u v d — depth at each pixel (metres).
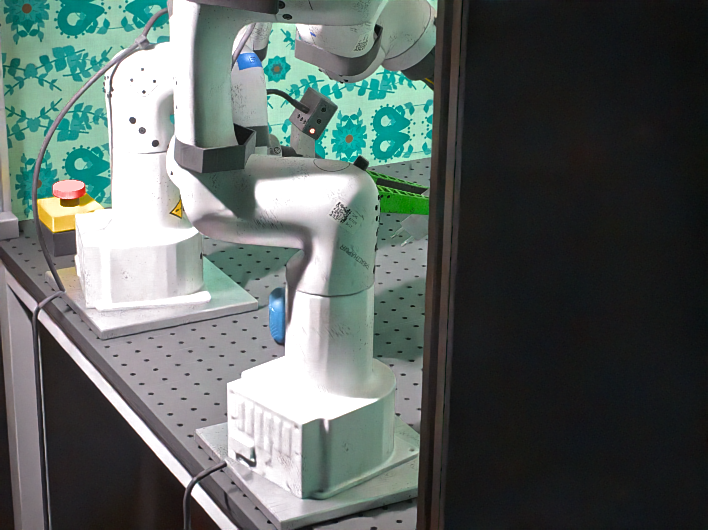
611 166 1.043
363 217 1.361
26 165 2.043
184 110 1.339
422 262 1.957
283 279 1.898
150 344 1.720
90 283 1.765
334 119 2.244
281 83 2.183
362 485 1.422
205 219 1.374
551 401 1.089
